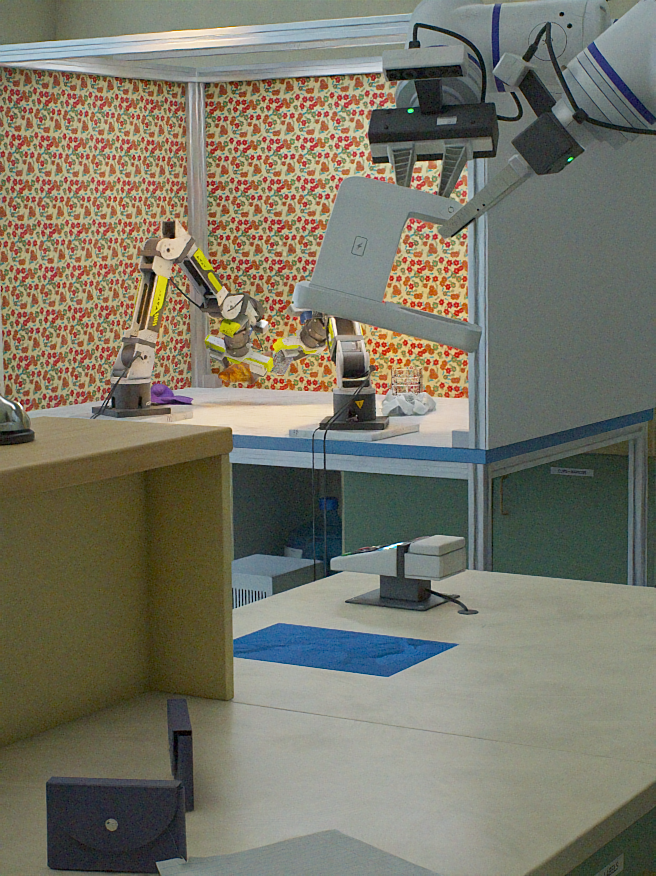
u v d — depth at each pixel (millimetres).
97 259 4884
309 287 1832
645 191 4457
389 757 2065
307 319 4667
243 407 4711
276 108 5068
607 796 1918
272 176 5098
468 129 2008
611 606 2832
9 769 2039
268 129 5089
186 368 5244
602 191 4241
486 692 2338
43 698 2187
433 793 1936
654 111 1810
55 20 6203
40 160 4672
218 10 5871
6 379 4606
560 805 1892
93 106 4838
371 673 2440
